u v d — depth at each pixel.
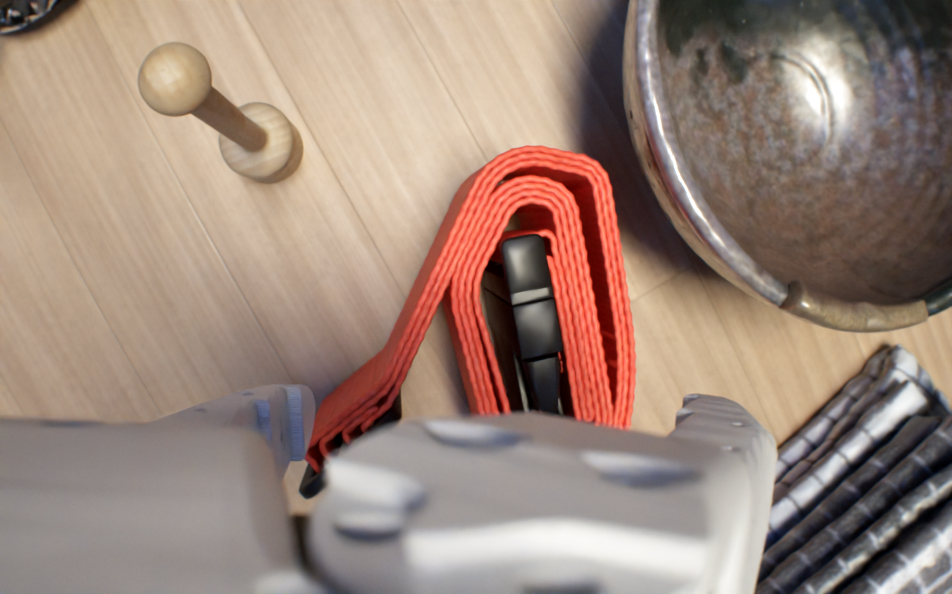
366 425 0.176
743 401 0.243
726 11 0.210
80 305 0.220
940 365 0.250
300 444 0.112
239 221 0.223
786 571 0.196
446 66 0.225
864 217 0.212
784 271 0.199
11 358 0.219
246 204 0.222
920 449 0.198
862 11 0.208
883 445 0.220
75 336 0.220
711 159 0.213
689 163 0.206
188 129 0.219
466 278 0.176
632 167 0.233
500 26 0.225
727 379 0.242
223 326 0.225
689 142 0.209
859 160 0.217
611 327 0.186
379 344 0.230
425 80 0.224
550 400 0.178
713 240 0.164
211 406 0.096
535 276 0.172
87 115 0.215
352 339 0.229
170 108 0.115
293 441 0.112
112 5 0.213
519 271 0.171
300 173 0.223
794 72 0.219
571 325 0.177
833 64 0.217
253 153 0.196
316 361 0.228
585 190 0.184
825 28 0.214
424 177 0.227
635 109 0.170
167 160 0.219
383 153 0.225
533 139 0.229
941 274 0.183
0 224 0.215
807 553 0.197
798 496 0.218
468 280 0.175
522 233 0.181
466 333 0.177
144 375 0.224
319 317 0.227
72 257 0.218
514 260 0.171
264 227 0.224
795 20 0.214
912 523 0.184
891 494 0.194
